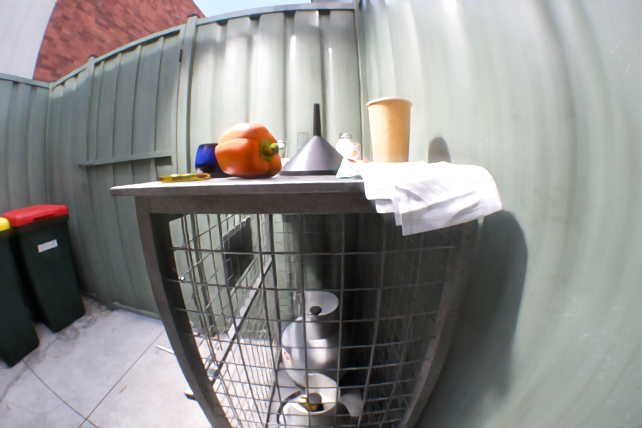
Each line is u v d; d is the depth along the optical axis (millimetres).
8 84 574
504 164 228
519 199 203
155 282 264
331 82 1060
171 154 1075
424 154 518
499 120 229
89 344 833
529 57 153
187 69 1017
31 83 811
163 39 1007
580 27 80
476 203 197
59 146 1144
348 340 848
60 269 936
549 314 147
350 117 1058
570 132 131
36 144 1003
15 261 682
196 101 1066
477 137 308
